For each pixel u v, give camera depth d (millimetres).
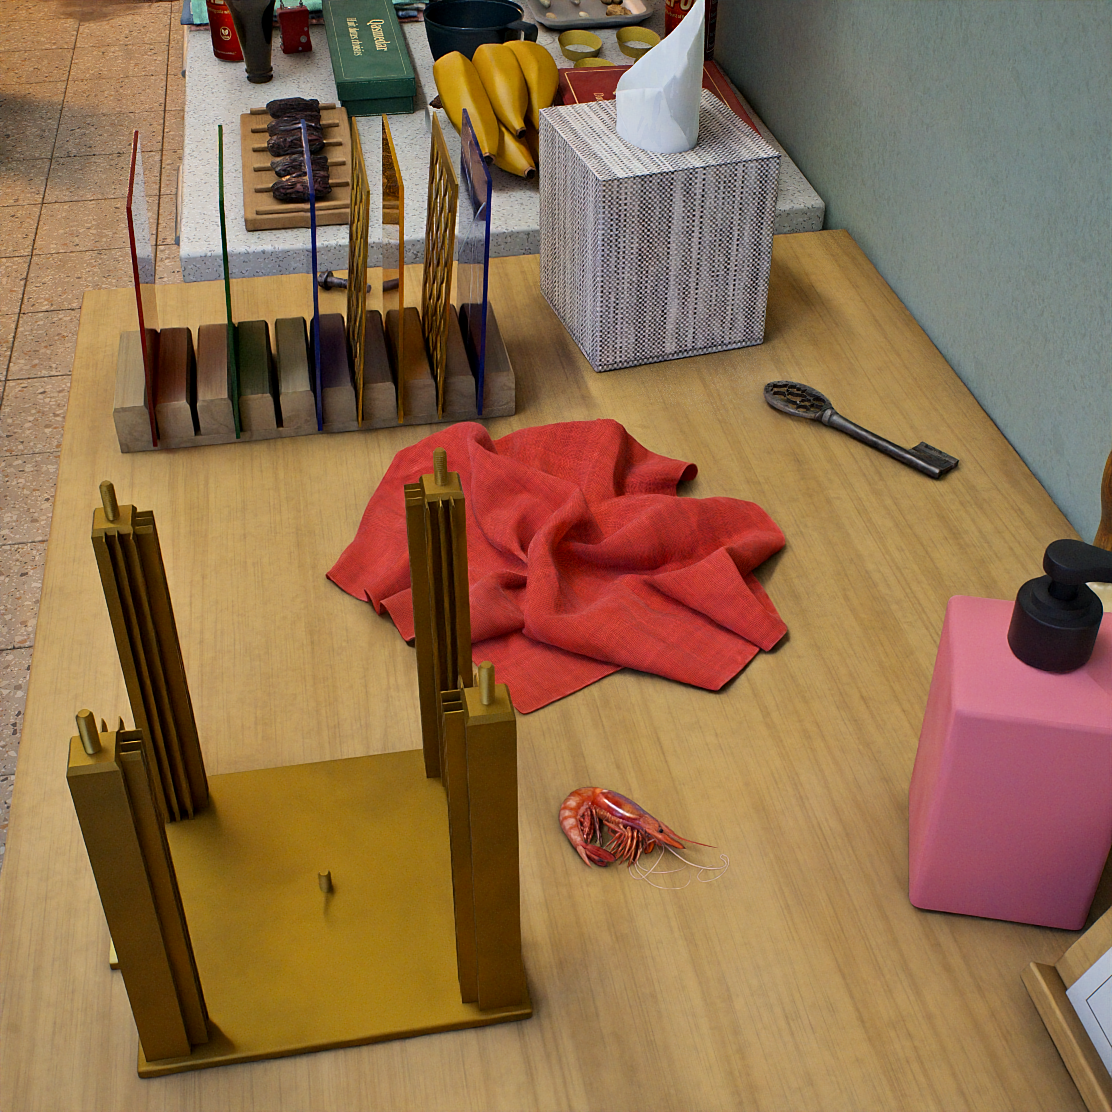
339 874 693
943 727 630
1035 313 947
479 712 534
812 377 1056
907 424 1008
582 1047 628
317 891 685
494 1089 612
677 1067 620
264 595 864
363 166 919
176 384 981
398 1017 632
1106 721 602
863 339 1098
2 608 2197
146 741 694
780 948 668
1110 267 853
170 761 704
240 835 712
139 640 649
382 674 810
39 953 665
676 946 668
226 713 786
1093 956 623
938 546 901
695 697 796
